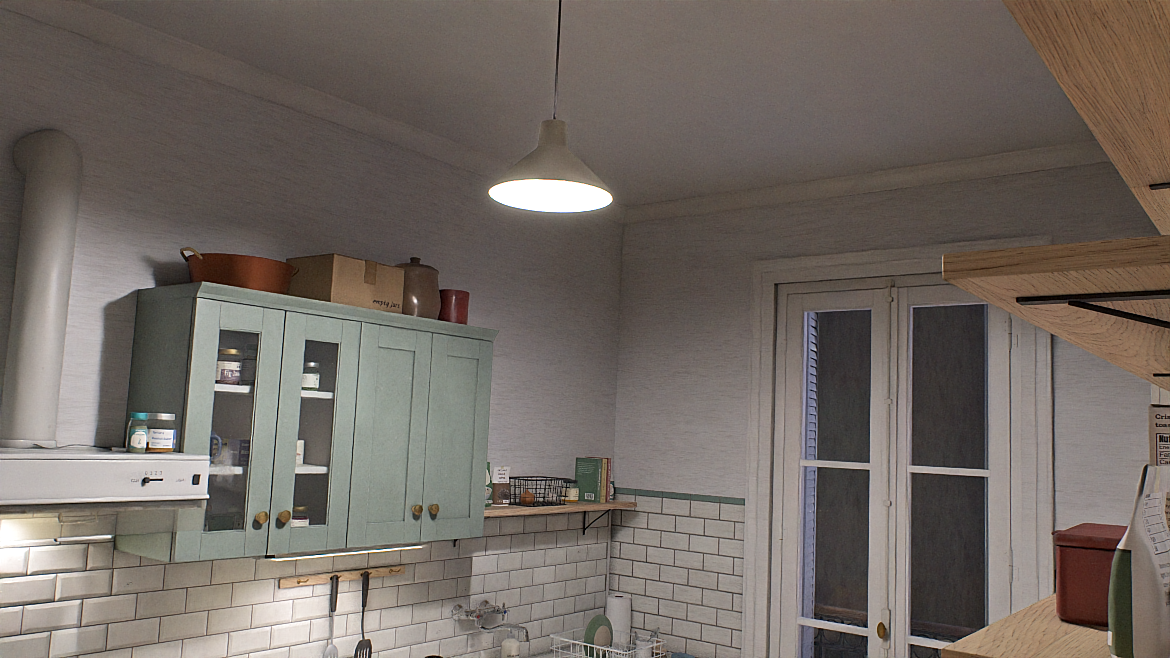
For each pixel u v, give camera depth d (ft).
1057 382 10.901
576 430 14.003
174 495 7.459
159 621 8.877
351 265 9.636
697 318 14.053
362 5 8.120
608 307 14.734
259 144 9.908
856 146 11.361
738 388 13.492
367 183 11.030
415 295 10.525
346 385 9.376
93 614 8.395
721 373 13.693
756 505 13.058
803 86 9.523
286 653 9.941
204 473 7.665
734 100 10.001
